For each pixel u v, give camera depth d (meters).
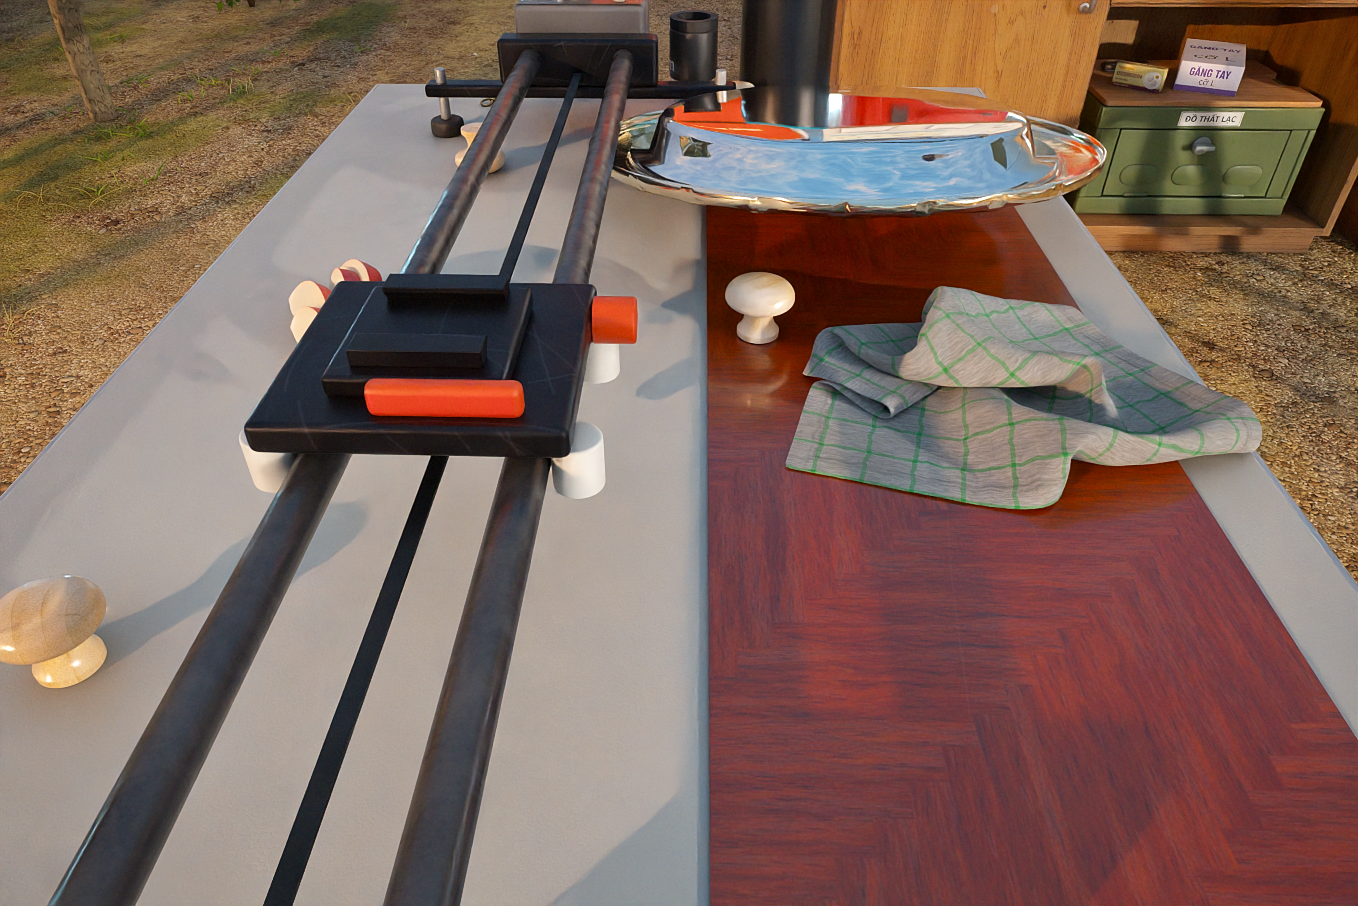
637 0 0.745
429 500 0.332
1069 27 1.894
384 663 0.341
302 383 0.328
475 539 0.393
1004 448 0.421
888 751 0.310
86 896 0.202
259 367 0.499
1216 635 0.349
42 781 0.303
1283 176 2.151
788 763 0.306
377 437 0.309
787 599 0.364
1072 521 0.399
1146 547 0.386
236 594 0.271
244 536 0.395
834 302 0.551
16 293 2.107
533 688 0.332
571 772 0.305
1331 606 0.361
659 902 0.271
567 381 0.328
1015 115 0.602
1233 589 0.367
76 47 2.890
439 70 0.751
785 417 0.459
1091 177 0.552
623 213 0.655
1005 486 0.410
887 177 0.529
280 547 0.289
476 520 0.402
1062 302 0.549
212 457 0.438
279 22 4.034
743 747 0.311
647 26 0.774
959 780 0.301
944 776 0.302
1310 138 2.093
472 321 0.345
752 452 0.437
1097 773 0.303
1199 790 0.298
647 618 0.358
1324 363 1.853
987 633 0.350
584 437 0.325
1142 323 0.532
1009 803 0.295
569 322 0.361
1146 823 0.289
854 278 0.574
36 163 2.737
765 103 0.654
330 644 0.348
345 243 0.619
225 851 0.284
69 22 2.846
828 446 0.439
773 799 0.296
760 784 0.300
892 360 0.464
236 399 0.476
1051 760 0.307
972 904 0.270
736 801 0.296
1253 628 0.351
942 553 0.384
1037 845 0.284
